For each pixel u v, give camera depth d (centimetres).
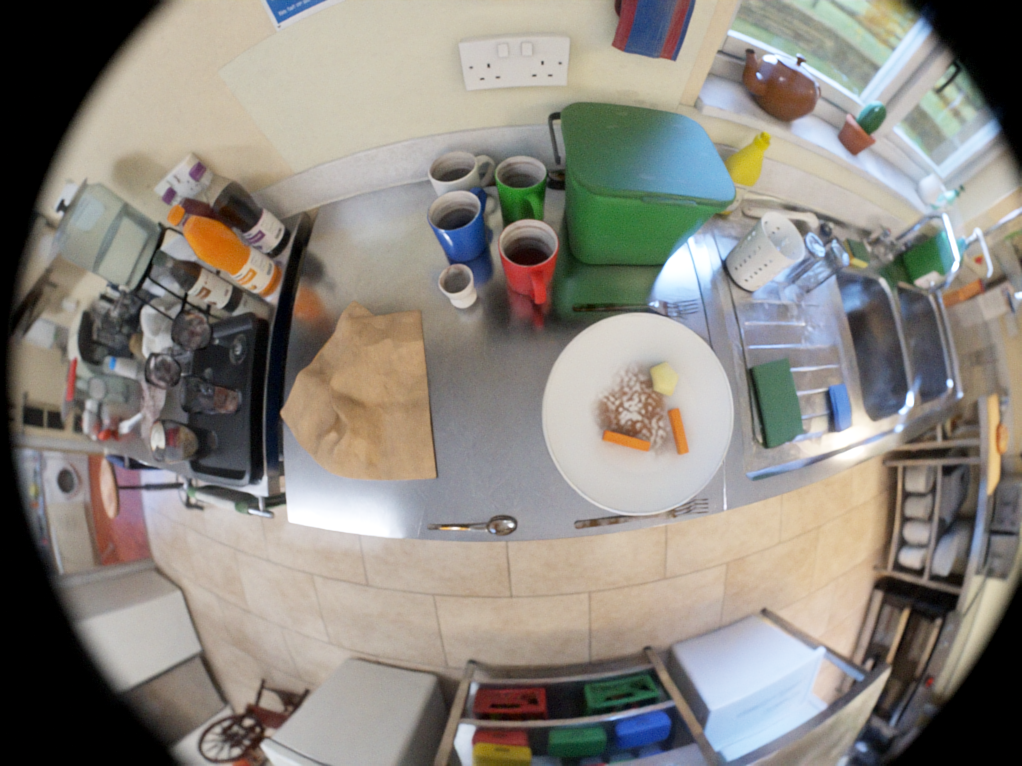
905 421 46.3
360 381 44.4
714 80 36.9
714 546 123.0
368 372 44.5
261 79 21.2
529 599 119.7
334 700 69.4
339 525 42.4
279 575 117.1
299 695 92.4
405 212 52.8
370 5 17.4
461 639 114.8
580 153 31.4
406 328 47.2
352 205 53.7
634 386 41.9
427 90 34.5
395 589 119.4
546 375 47.0
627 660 111.6
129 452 42.2
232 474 42.3
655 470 39.7
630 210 34.7
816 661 59.2
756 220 55.4
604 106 33.6
